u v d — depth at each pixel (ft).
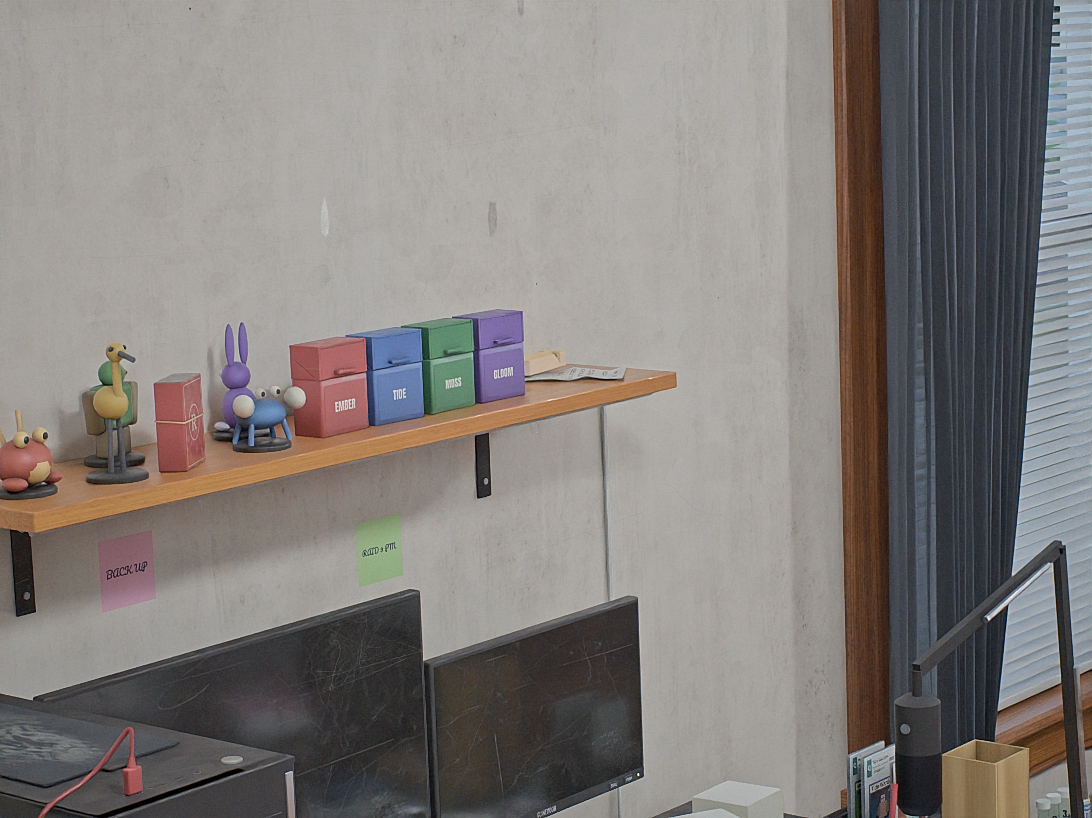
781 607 12.412
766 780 12.417
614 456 11.342
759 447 12.180
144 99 9.149
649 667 11.643
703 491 11.864
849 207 12.506
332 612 9.404
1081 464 14.697
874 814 10.828
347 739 9.463
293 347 9.256
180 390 8.621
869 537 12.848
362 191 10.021
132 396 8.940
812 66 12.294
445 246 10.408
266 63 9.587
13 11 8.685
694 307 11.713
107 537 9.160
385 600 9.574
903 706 9.470
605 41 11.093
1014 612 14.339
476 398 9.908
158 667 8.737
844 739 12.918
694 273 11.695
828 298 12.535
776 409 12.265
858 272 12.606
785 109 12.149
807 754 12.673
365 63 9.985
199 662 8.875
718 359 11.881
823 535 12.646
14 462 8.279
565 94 10.914
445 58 10.330
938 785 9.518
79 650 9.098
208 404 9.484
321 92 9.815
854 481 12.709
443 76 10.328
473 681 9.978
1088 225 14.895
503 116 10.622
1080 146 14.538
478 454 10.630
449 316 10.455
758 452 12.176
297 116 9.727
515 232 10.730
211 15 9.363
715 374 11.871
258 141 9.583
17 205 8.754
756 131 11.984
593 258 11.134
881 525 12.925
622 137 11.229
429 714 9.820
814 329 12.462
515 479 10.841
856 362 12.648
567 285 11.013
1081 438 14.704
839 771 12.904
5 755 7.402
